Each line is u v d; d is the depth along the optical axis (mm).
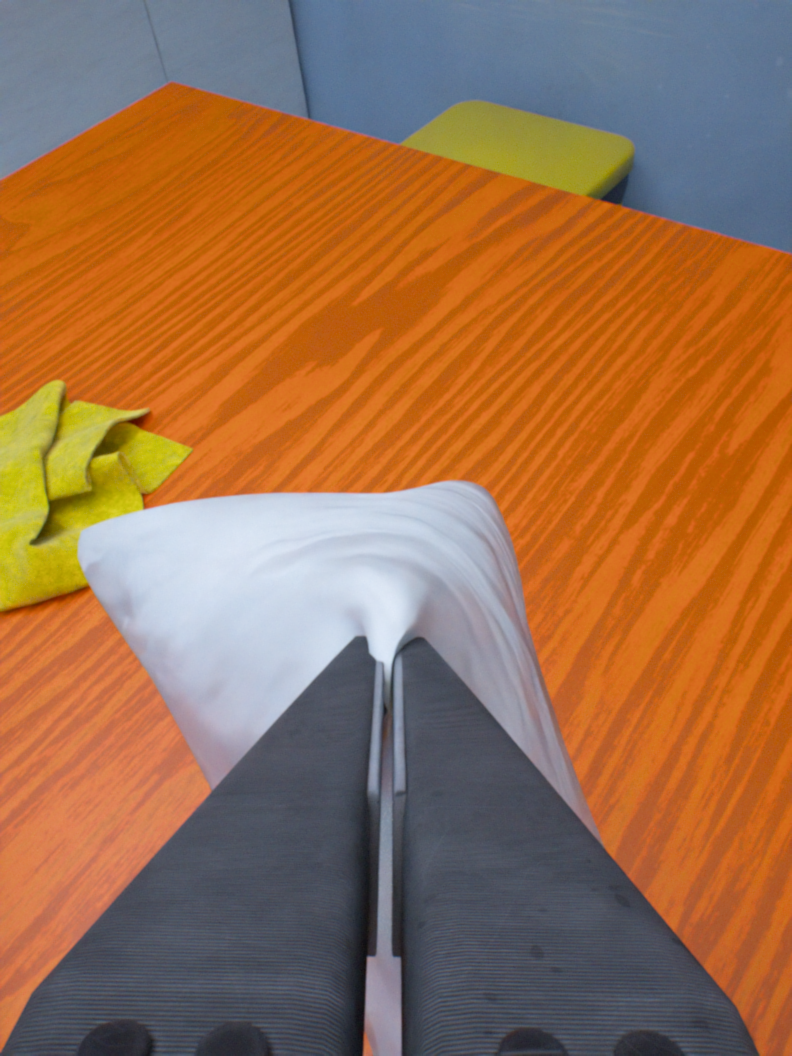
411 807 85
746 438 565
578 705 457
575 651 478
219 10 1423
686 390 599
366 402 625
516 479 563
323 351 667
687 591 495
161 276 756
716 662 465
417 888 72
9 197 875
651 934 65
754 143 1184
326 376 648
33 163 917
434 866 74
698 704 451
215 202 827
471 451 583
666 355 624
